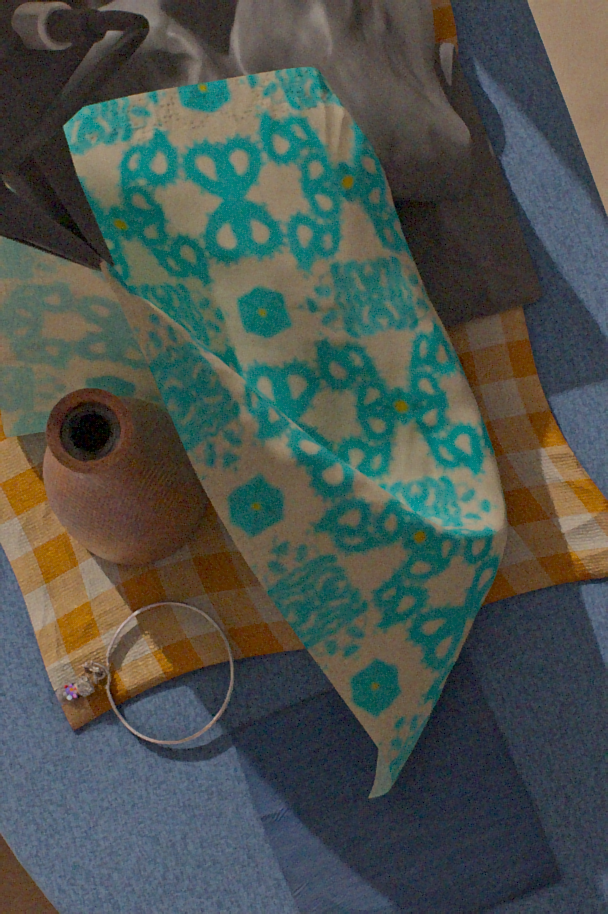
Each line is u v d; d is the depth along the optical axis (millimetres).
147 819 596
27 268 494
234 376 516
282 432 520
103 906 590
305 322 568
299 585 533
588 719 605
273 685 606
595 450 625
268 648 607
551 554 616
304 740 601
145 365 554
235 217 559
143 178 553
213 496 506
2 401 578
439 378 584
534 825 596
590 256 640
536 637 611
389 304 578
